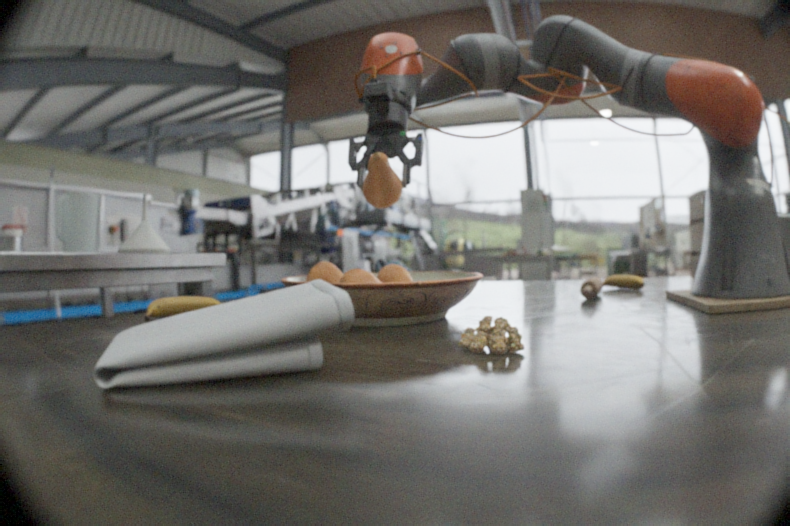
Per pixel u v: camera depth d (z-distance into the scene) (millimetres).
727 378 235
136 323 579
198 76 7070
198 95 10504
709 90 535
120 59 5140
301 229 6921
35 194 2361
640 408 220
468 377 334
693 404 206
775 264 493
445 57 833
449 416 248
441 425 233
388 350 449
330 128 23154
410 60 772
